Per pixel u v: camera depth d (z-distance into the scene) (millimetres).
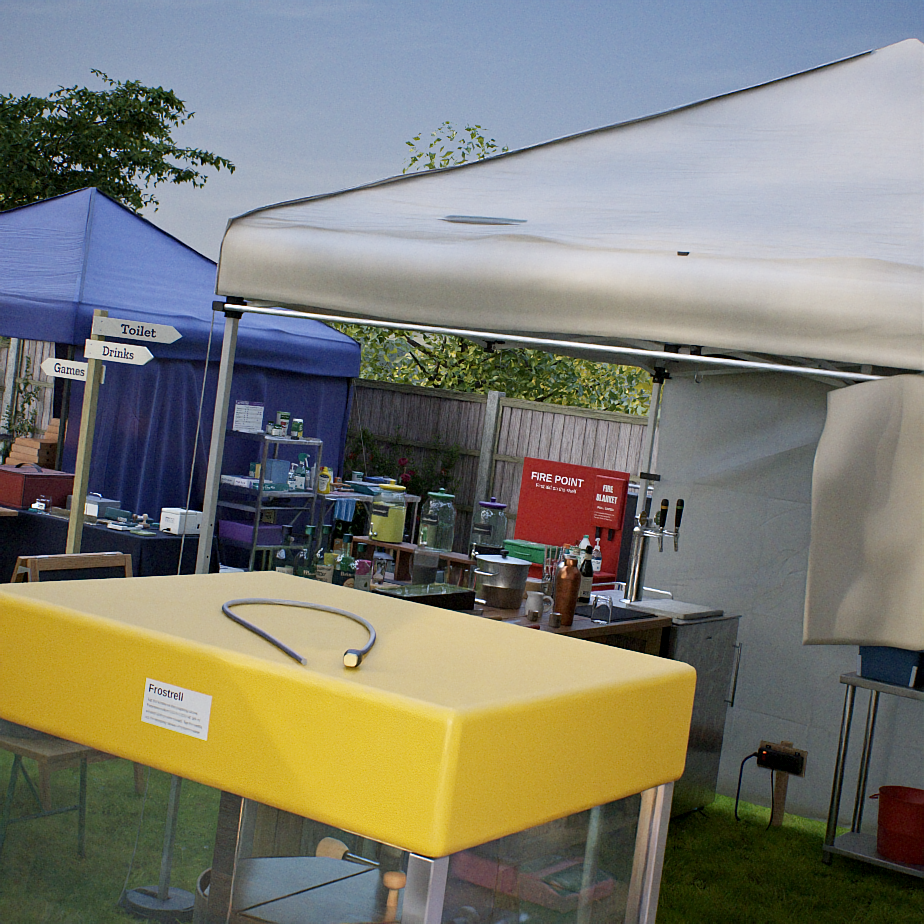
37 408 16364
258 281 4842
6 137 18199
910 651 6420
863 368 5429
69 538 8095
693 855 6473
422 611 1585
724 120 5146
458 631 1489
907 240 4024
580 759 1300
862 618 3821
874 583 3817
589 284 4191
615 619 6143
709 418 7404
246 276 4868
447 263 4441
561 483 9404
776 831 7019
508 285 4327
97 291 10358
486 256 4394
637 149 5048
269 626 1383
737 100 5234
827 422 3847
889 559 3790
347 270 4616
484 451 13390
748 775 7250
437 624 1514
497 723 1180
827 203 4357
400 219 4763
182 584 1559
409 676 1238
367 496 11786
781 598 7210
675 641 6469
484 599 6104
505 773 1200
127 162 18802
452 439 13639
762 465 7303
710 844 6641
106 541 8625
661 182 4744
